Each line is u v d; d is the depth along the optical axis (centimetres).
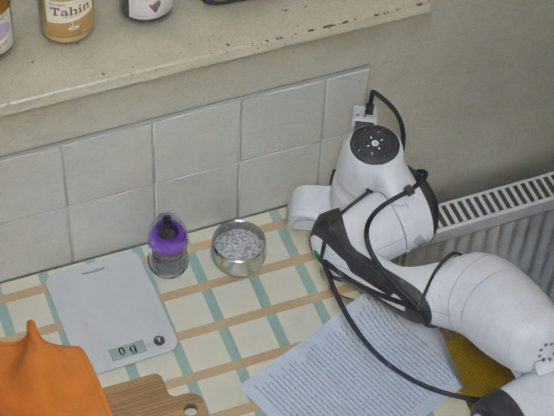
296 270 260.1
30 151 236.1
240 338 250.7
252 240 258.9
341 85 250.1
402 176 206.3
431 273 191.7
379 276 196.2
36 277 258.3
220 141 250.0
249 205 265.6
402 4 208.6
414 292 191.6
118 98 234.5
